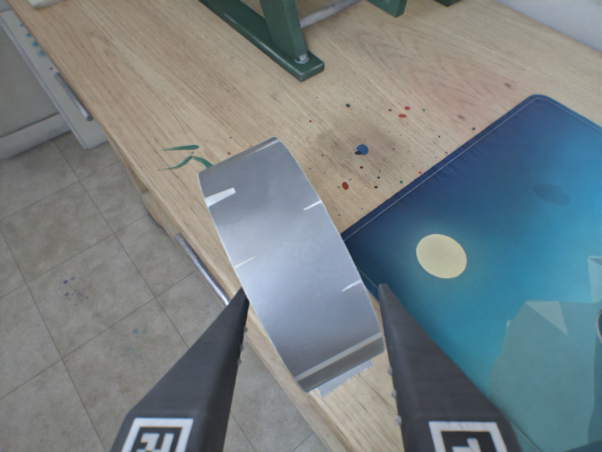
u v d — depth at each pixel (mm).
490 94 477
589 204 384
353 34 542
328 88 478
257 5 579
